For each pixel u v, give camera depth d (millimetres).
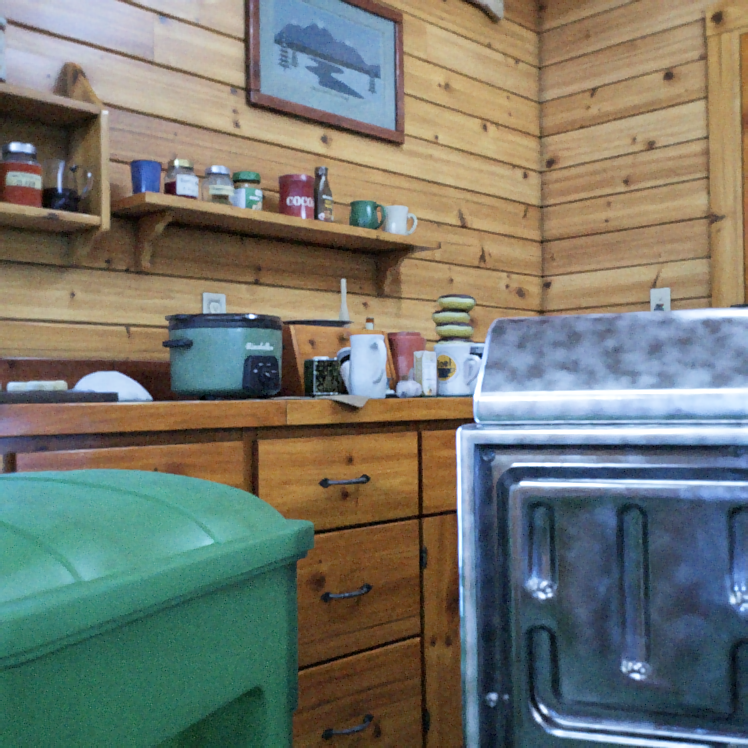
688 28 3163
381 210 2824
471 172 3258
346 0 2817
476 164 3279
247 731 970
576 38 3459
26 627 624
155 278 2343
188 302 2411
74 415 1490
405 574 2049
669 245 3200
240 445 1739
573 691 743
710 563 712
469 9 3274
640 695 727
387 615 2005
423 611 2094
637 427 726
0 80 1936
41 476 976
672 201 3195
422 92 3085
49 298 2144
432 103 3128
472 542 764
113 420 1539
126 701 747
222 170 2349
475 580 763
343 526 1923
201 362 2036
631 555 739
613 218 3347
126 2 2313
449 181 3172
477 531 786
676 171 3186
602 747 735
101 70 2254
